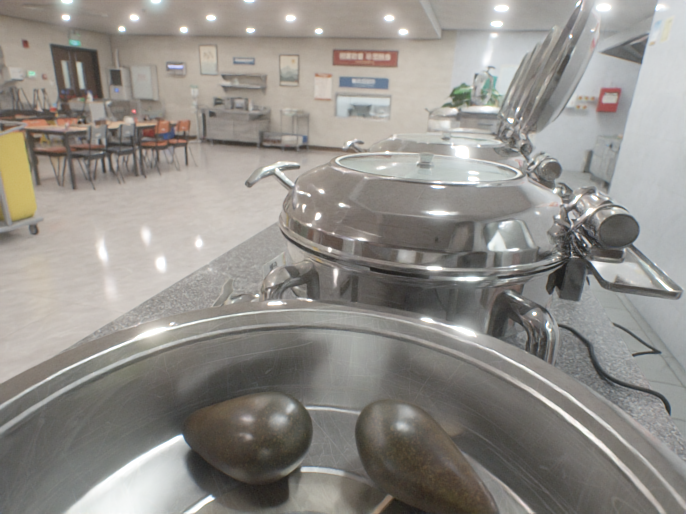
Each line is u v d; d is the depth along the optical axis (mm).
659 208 2950
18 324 2509
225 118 10701
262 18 7946
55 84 10283
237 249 1168
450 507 287
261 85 10895
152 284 3097
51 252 3591
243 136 10775
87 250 3670
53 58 10148
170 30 10227
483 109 3499
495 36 9185
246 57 10777
